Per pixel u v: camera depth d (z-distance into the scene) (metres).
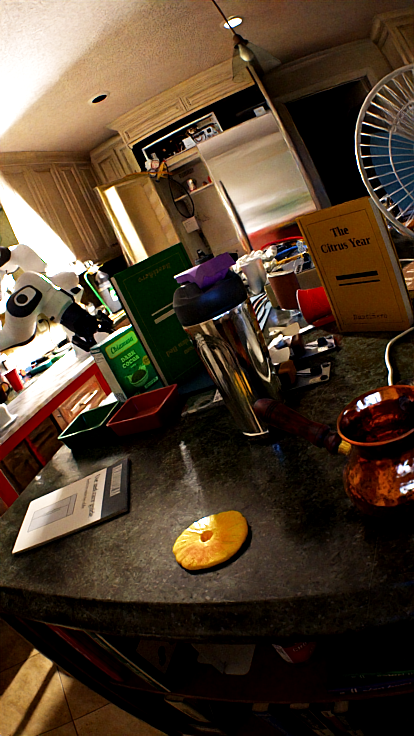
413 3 1.886
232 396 0.522
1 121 1.907
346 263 0.672
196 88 2.742
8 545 0.556
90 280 3.691
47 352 2.764
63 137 2.754
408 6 1.947
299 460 0.471
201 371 0.916
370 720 0.625
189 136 3.051
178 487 0.531
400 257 1.074
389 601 0.256
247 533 0.387
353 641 0.528
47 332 2.997
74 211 3.144
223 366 0.501
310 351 0.742
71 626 0.382
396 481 0.293
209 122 2.952
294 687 0.529
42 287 1.070
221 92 2.702
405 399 0.347
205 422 0.679
